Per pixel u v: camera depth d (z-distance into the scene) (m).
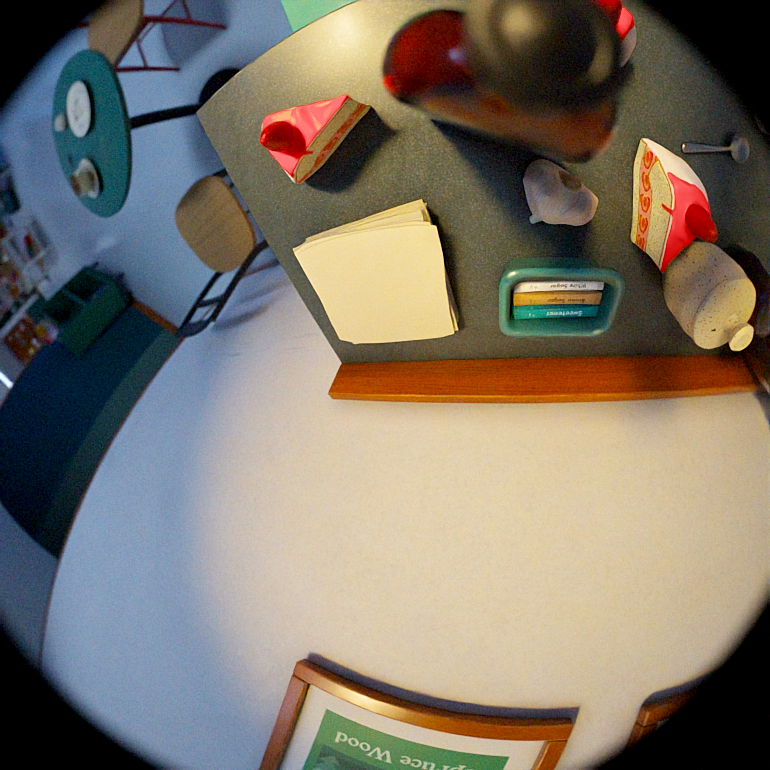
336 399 0.440
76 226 1.393
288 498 0.356
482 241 0.236
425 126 0.162
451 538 0.252
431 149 0.178
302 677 0.151
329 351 0.571
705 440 0.162
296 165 0.162
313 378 0.527
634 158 0.108
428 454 0.336
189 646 0.193
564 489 0.236
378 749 0.075
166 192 1.101
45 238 1.614
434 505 0.286
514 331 0.255
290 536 0.311
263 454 0.433
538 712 0.072
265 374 0.603
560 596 0.159
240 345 0.773
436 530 0.264
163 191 1.095
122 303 1.964
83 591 0.264
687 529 0.121
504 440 0.309
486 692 0.112
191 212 0.751
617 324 0.243
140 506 0.438
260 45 0.458
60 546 0.829
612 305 0.187
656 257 0.131
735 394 0.154
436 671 0.146
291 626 0.217
